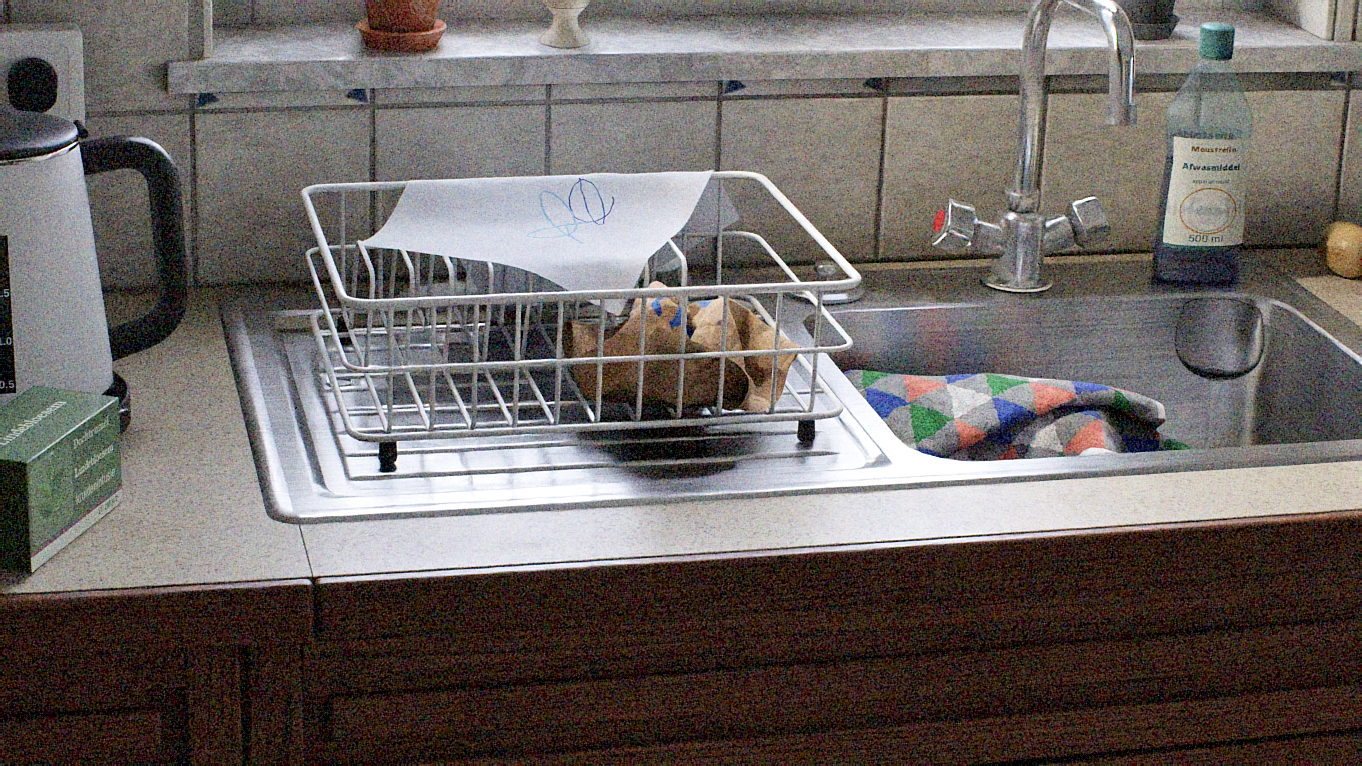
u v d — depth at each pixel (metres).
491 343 2.191
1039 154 2.433
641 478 1.937
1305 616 1.973
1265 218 2.510
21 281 1.875
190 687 1.764
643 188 2.195
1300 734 2.003
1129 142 2.450
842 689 1.887
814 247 2.408
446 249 2.087
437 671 1.816
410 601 1.752
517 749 1.850
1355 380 2.235
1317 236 2.530
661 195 2.195
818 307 1.966
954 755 1.924
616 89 2.316
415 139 2.287
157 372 2.090
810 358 2.174
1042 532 1.866
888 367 2.323
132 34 2.200
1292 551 1.905
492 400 2.066
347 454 1.953
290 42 2.291
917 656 1.897
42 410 1.790
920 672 1.898
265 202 2.273
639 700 1.851
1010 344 2.345
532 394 2.090
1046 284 2.373
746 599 1.811
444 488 1.904
